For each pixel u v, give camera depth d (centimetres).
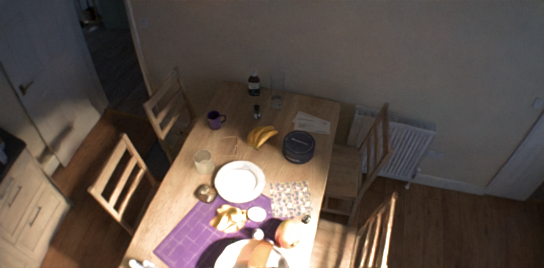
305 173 162.7
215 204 146.9
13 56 153.0
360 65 183.0
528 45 131.3
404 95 189.7
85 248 189.3
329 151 173.8
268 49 192.0
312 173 162.8
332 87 201.5
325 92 206.2
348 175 198.8
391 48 168.0
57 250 182.3
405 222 222.0
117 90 321.7
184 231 135.3
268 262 126.5
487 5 126.7
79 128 256.2
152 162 253.2
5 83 159.6
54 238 189.1
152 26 198.0
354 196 187.8
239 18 179.4
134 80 334.9
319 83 201.9
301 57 190.3
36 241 163.0
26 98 177.2
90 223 205.3
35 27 168.5
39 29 173.8
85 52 245.0
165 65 224.0
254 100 201.4
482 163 212.0
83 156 252.1
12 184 139.0
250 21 179.4
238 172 160.1
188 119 266.0
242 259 126.6
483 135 191.9
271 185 156.5
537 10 113.4
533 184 210.1
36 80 185.4
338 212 208.6
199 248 129.9
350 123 220.9
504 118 174.9
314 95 210.6
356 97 202.2
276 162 167.0
